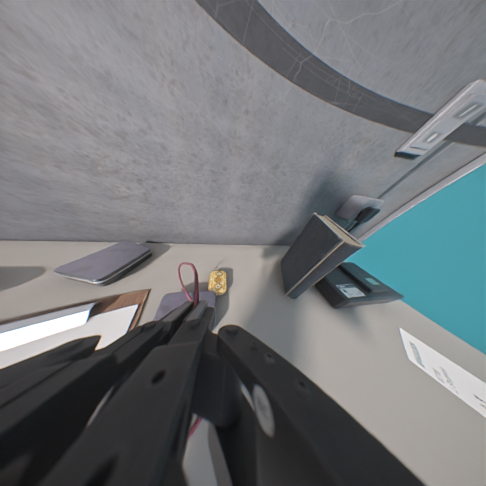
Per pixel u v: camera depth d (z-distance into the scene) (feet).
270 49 0.618
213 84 0.626
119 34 0.542
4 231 0.876
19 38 0.541
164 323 0.181
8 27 0.533
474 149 1.299
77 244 0.946
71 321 0.606
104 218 0.902
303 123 0.800
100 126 0.645
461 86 0.948
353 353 0.783
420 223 1.514
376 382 0.718
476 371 0.941
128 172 0.758
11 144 0.664
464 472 0.628
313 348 0.737
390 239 1.671
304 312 0.898
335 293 0.961
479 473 0.642
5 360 0.542
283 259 1.225
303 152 0.905
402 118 0.956
